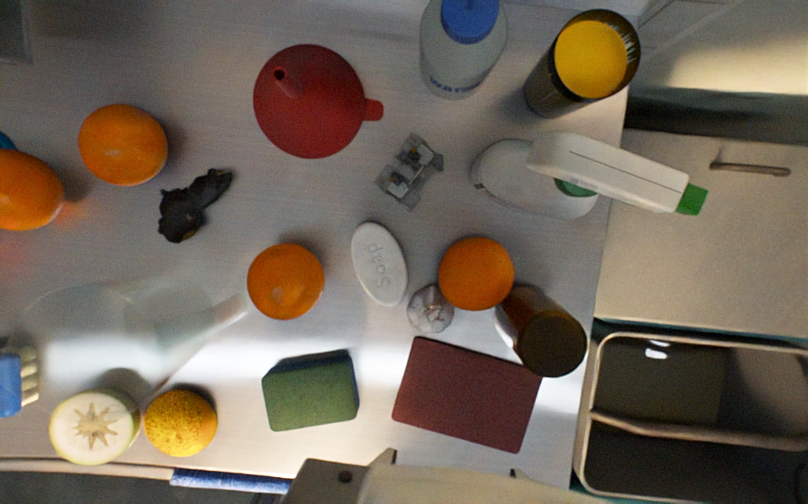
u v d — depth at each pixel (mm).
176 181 561
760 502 922
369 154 558
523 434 586
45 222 528
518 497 120
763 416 1001
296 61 508
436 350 575
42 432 592
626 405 1138
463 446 597
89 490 1552
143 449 595
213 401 589
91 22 542
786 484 936
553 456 599
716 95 906
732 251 853
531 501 119
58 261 570
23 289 573
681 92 908
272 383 554
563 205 414
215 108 552
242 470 599
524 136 557
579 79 444
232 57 546
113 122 485
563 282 576
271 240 569
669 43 669
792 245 852
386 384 588
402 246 570
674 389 1134
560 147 301
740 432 834
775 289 861
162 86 549
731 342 864
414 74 549
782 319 867
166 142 525
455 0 386
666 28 621
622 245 851
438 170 551
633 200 303
